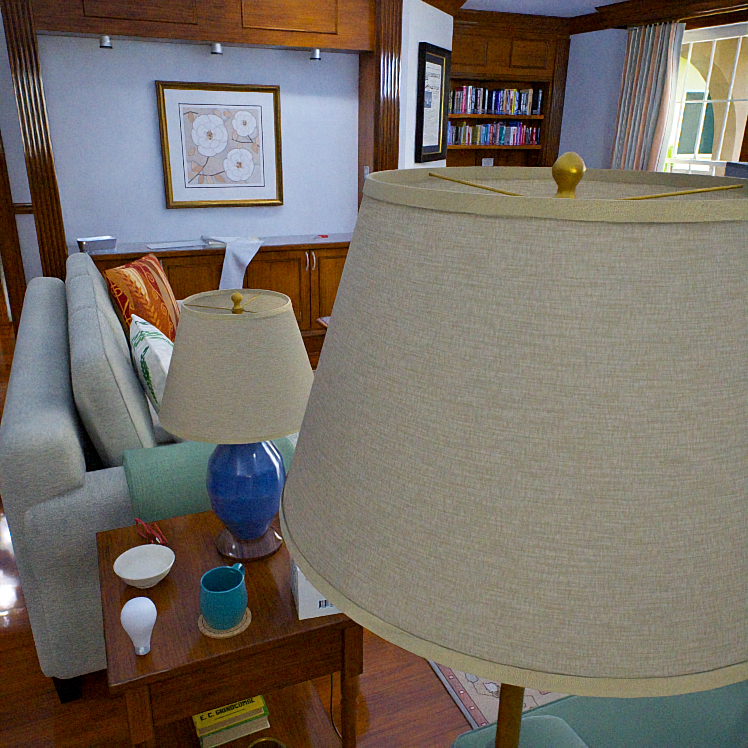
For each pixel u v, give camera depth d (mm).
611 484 352
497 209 354
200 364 1291
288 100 4473
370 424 408
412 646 389
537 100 6665
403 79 4728
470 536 371
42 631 1768
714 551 363
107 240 4128
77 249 4142
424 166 5346
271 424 1312
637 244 341
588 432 351
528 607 364
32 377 1953
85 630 1799
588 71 6335
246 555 1497
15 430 1623
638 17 5462
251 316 1283
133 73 4077
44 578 1704
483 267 360
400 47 4279
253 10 3981
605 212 339
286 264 4449
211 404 1290
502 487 363
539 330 351
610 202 338
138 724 1248
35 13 3585
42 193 3766
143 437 1904
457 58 6140
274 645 1285
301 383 1365
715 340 352
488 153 6868
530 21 6234
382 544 400
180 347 1323
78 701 1895
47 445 1621
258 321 1291
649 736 1276
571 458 353
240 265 4306
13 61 3532
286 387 1330
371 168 4587
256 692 1340
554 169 460
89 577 1753
